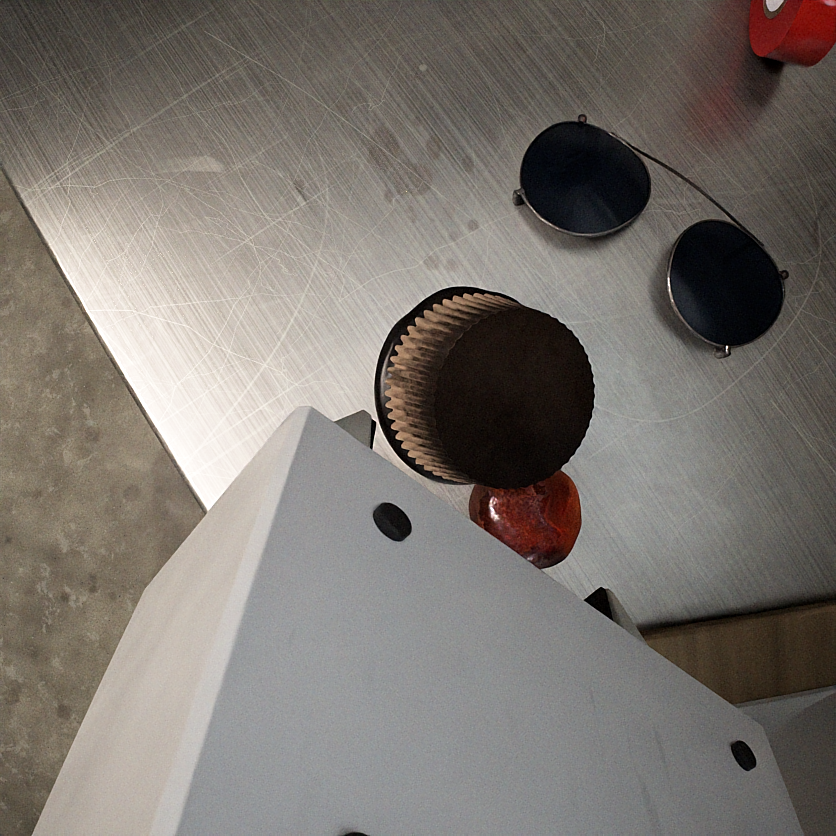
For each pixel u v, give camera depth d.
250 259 0.285
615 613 0.185
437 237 0.285
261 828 0.060
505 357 0.217
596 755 0.102
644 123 0.288
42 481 1.180
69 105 0.290
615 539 0.278
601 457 0.280
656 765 0.111
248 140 0.288
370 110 0.289
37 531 1.175
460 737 0.086
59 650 1.163
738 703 0.261
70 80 0.290
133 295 0.284
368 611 0.091
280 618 0.080
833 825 0.195
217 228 0.286
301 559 0.089
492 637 0.106
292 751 0.068
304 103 0.289
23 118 0.289
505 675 0.101
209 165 0.287
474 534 0.124
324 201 0.286
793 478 0.279
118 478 1.180
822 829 0.199
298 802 0.064
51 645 1.163
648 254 0.285
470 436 0.218
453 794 0.078
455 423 0.215
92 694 1.158
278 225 0.286
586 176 0.274
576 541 0.278
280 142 0.288
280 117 0.289
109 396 1.188
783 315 0.283
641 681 0.128
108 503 1.177
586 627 0.128
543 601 0.124
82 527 1.175
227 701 0.067
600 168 0.274
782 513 0.279
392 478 0.119
